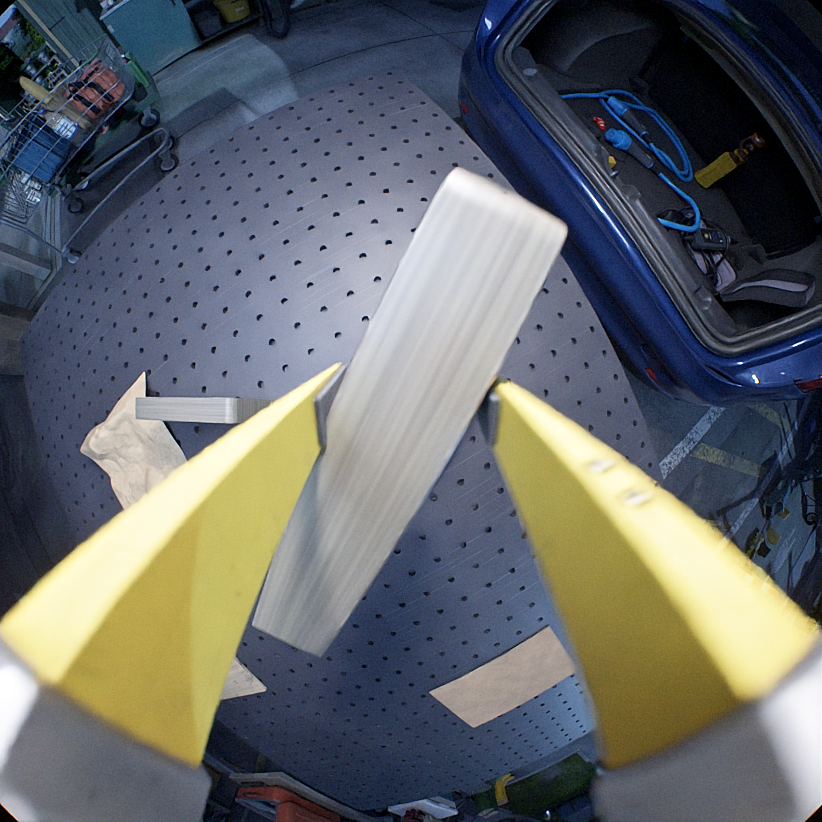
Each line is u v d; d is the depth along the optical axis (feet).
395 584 1.653
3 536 3.462
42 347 1.458
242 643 1.606
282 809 1.959
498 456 0.241
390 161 1.608
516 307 0.219
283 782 2.558
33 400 1.457
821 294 1.365
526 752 1.757
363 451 0.253
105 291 1.511
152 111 3.238
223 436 1.585
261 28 3.671
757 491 4.551
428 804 2.961
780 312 1.877
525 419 0.182
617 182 1.990
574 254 2.613
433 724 1.691
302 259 1.593
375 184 1.607
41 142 1.272
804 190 1.198
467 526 1.669
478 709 1.696
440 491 1.657
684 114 2.224
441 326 0.226
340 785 1.663
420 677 1.674
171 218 1.528
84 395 1.508
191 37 2.870
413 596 1.660
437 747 1.700
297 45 3.774
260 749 1.615
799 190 1.276
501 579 1.688
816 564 5.193
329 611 0.305
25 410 3.577
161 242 1.529
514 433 0.203
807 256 1.511
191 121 3.709
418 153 1.617
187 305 1.555
